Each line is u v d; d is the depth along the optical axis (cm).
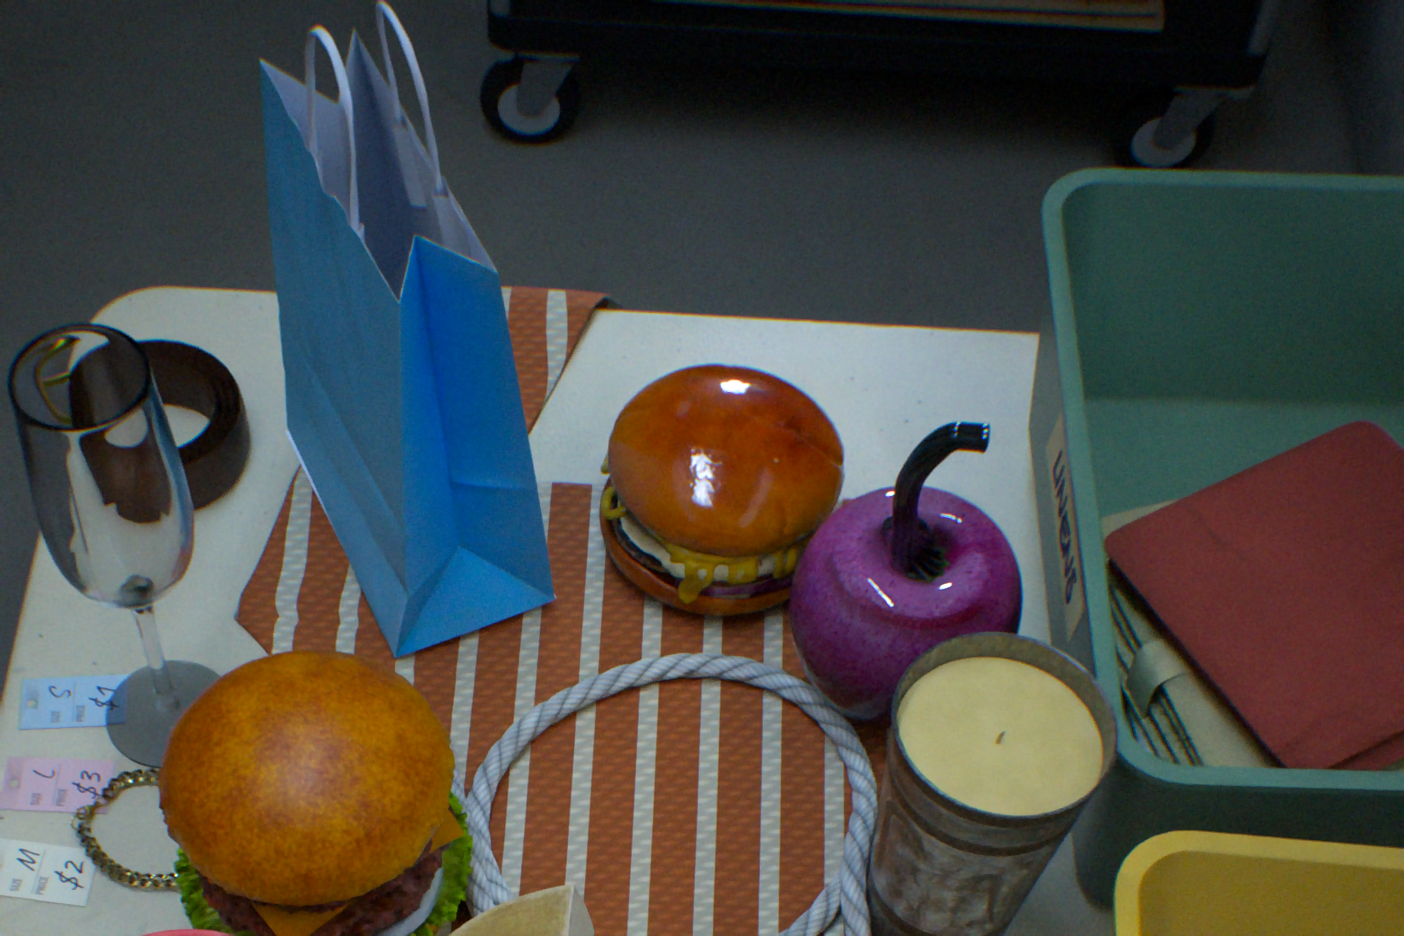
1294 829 87.8
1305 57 234.6
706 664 100.5
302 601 103.1
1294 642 94.3
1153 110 217.5
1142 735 99.0
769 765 99.0
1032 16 213.3
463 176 223.8
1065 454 96.5
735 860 96.5
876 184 224.1
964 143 227.2
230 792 83.4
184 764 84.9
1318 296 104.4
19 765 98.6
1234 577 96.0
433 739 86.1
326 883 83.8
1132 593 97.6
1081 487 90.6
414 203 92.3
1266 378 108.5
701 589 100.2
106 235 218.9
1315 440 99.9
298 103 90.6
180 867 92.2
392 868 84.6
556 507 106.3
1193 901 84.4
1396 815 86.5
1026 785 83.5
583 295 113.2
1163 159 222.2
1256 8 205.3
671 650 102.1
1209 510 97.8
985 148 226.9
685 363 111.3
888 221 221.5
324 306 93.4
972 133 228.0
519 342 111.4
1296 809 86.2
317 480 105.3
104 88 229.5
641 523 99.5
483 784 97.0
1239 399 109.5
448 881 92.0
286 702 84.5
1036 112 229.7
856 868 93.8
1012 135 227.9
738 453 98.2
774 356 111.6
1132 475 107.6
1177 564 96.5
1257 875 82.8
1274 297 104.5
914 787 83.0
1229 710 94.6
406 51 81.2
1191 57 209.2
